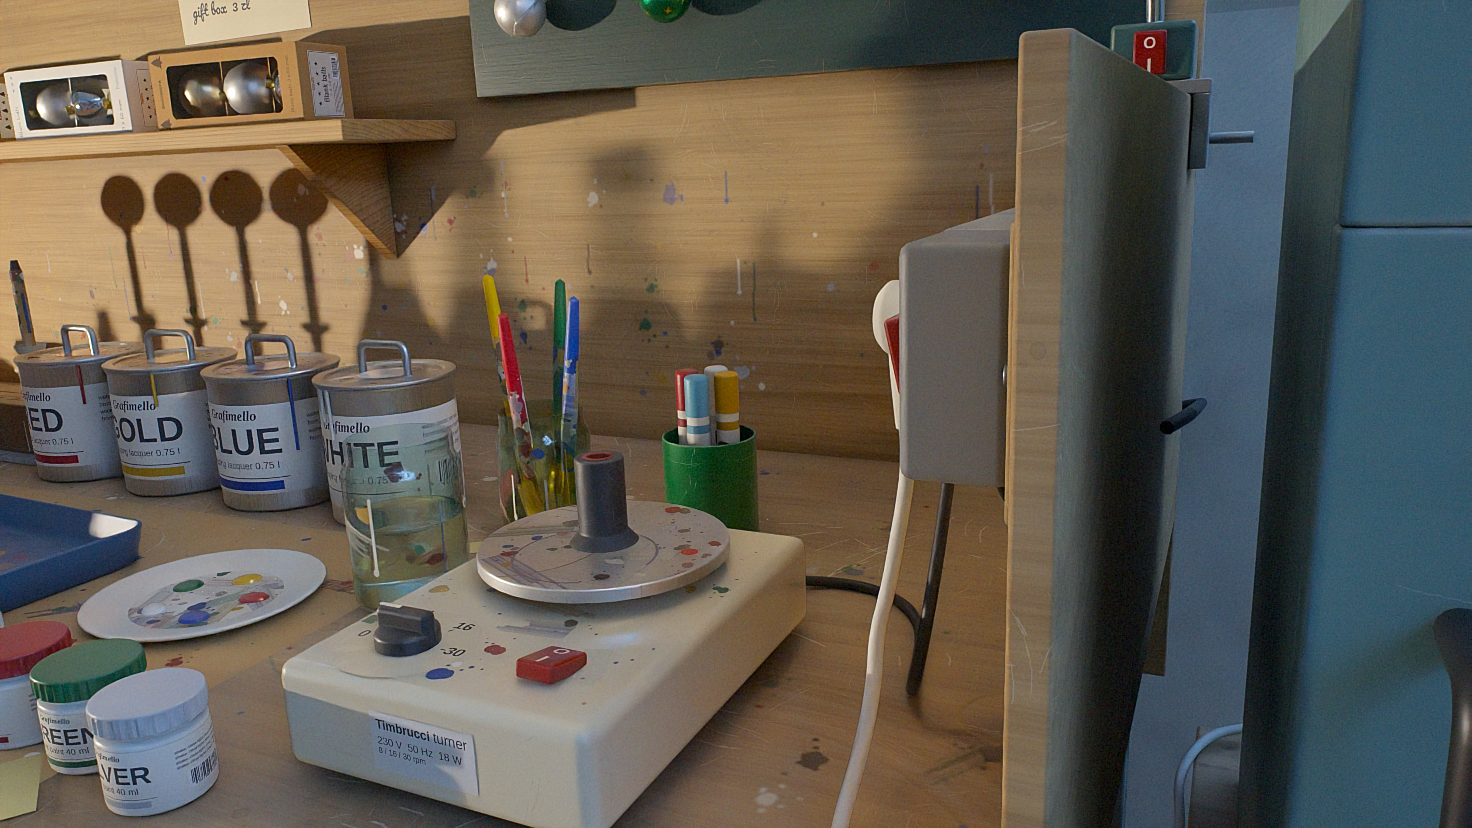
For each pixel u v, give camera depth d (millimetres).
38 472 1082
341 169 1150
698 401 785
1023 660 300
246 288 1355
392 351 1272
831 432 1046
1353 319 263
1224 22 957
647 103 1053
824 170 990
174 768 503
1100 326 341
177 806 507
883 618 475
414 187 1202
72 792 526
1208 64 970
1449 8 241
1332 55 322
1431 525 265
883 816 481
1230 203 985
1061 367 278
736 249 1047
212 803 512
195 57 1137
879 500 911
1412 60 246
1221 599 1065
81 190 1451
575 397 836
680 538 610
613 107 1070
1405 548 269
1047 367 279
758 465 1027
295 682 510
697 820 484
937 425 367
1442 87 245
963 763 520
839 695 589
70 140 1187
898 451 1020
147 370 972
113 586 761
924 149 946
